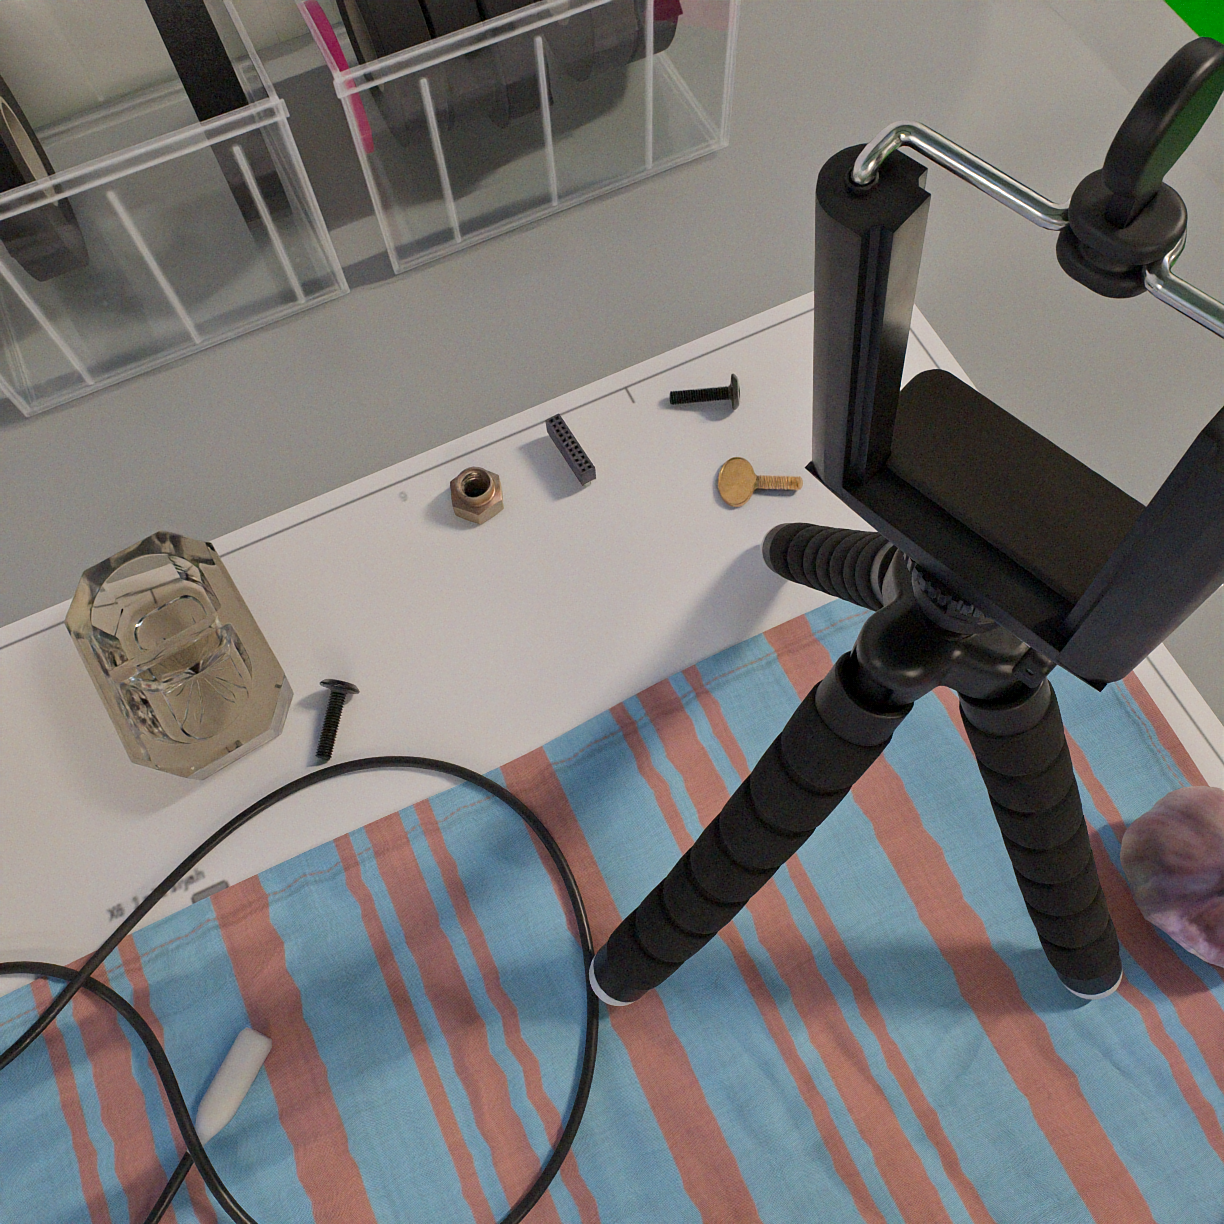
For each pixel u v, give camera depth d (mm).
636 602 417
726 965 364
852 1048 354
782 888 374
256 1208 340
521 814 382
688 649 409
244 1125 349
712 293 473
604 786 389
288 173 506
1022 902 370
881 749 253
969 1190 337
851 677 251
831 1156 342
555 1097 350
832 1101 348
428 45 436
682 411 450
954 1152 341
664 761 392
